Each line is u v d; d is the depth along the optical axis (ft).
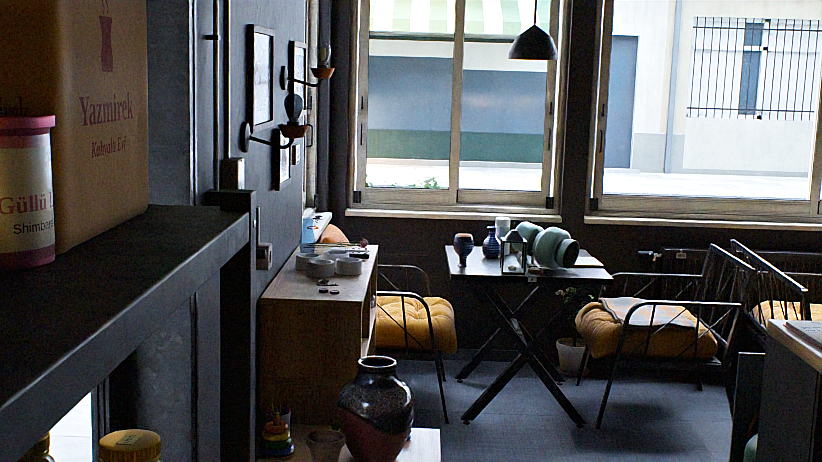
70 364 1.761
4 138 2.350
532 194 18.588
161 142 7.377
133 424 7.730
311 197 17.790
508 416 15.771
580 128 18.028
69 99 2.645
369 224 18.398
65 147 2.609
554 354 18.711
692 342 15.250
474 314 18.638
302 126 9.377
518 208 18.479
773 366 8.856
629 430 15.306
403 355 15.225
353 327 10.712
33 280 2.316
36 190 2.431
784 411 8.557
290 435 10.248
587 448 14.513
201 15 7.608
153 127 7.360
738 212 18.429
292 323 10.719
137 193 3.303
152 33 7.248
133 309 2.139
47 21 2.507
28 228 2.420
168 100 7.325
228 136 8.628
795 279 17.962
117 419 7.474
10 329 1.890
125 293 2.213
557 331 18.658
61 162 2.587
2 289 2.216
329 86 17.859
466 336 18.711
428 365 18.385
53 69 2.533
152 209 3.502
